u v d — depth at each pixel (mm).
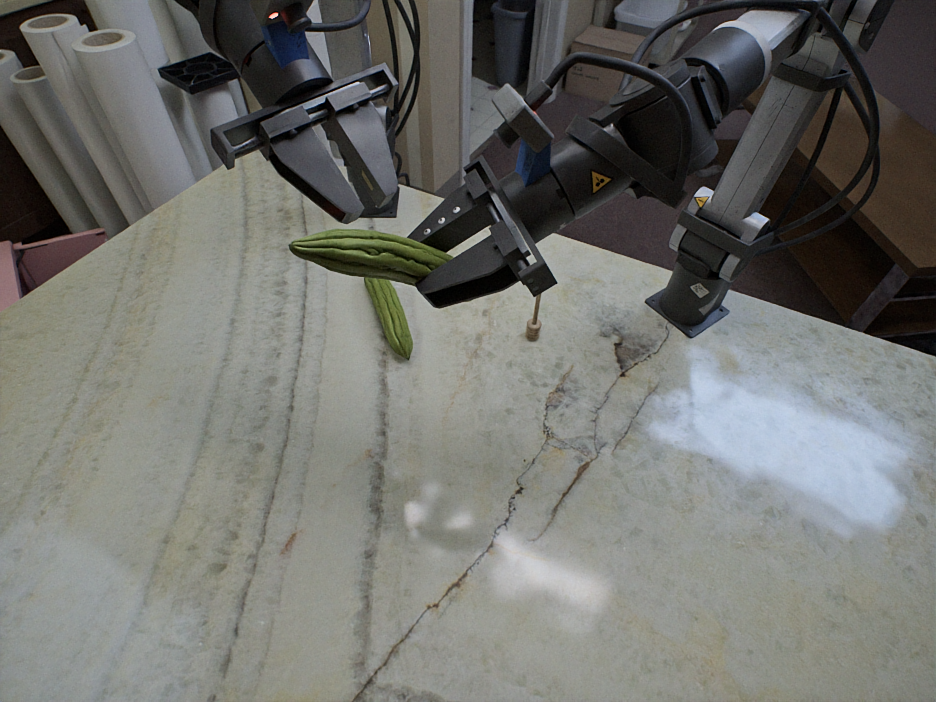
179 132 1495
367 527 552
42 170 1578
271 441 615
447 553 537
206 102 1338
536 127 345
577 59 340
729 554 543
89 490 569
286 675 463
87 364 681
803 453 624
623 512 570
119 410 636
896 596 519
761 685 467
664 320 762
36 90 1321
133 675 458
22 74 1345
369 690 457
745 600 514
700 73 367
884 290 1518
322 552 534
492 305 772
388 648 479
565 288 800
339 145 418
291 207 916
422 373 687
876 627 500
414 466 600
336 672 465
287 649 476
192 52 1484
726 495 586
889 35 3875
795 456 621
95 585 506
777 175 605
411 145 2057
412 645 481
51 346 698
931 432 648
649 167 376
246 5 366
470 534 550
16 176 1815
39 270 1522
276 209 911
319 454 606
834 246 1911
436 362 699
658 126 368
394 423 636
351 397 659
